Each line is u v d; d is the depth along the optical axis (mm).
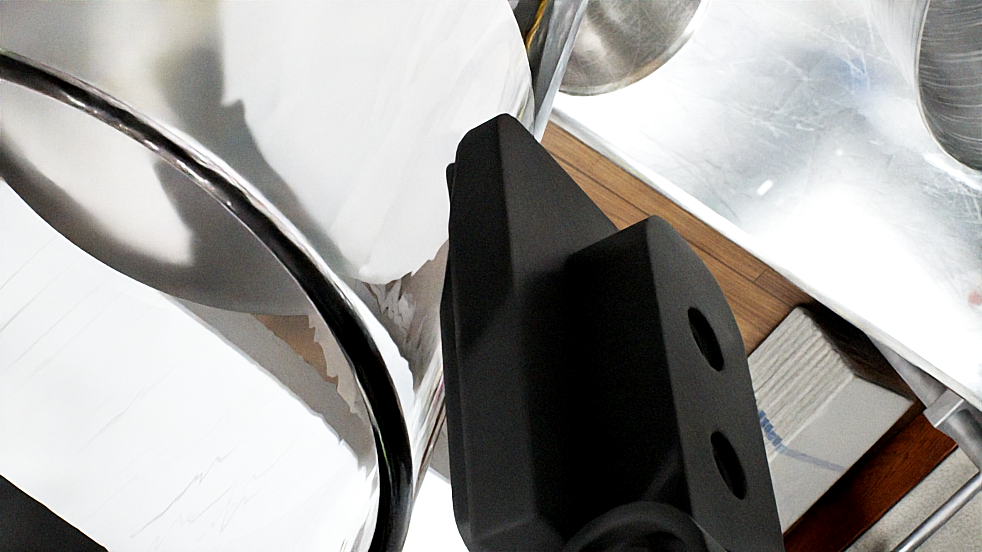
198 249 190
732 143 843
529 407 125
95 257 192
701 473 127
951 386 1104
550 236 143
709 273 150
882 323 1011
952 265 1005
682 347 136
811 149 874
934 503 3014
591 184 2277
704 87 808
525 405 125
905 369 2529
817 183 895
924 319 1030
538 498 120
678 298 140
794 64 826
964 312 1046
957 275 1015
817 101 851
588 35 720
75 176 188
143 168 185
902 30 701
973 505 2972
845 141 882
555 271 141
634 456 128
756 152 856
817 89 845
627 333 135
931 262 993
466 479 124
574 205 151
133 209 188
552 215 146
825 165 888
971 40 809
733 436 137
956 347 1069
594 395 133
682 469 125
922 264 990
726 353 145
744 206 880
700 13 698
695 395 133
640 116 801
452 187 142
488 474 123
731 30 791
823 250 936
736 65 808
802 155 874
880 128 888
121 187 187
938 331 1047
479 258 136
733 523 129
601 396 133
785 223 905
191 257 190
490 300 133
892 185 926
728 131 836
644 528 118
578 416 132
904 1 692
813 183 893
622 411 131
